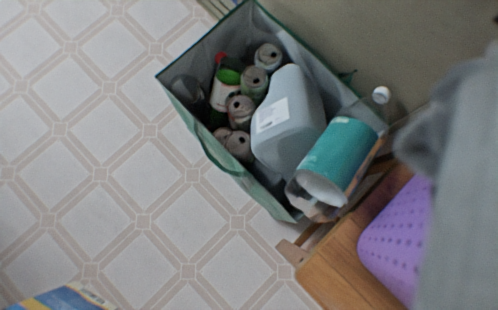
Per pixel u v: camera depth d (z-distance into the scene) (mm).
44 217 990
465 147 182
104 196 1008
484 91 186
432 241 183
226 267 976
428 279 184
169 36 1122
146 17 1134
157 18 1134
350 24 600
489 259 161
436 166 219
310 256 561
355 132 548
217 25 696
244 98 696
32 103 1061
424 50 514
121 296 952
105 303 923
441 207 180
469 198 172
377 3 516
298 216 675
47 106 1060
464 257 170
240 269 976
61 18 1125
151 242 984
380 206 576
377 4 518
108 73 1089
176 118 1064
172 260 976
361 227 569
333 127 574
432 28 473
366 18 558
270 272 977
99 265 967
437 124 207
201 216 1004
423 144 224
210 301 956
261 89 715
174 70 709
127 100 1072
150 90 1081
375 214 573
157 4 1145
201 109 798
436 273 176
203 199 1014
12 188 1005
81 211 997
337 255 557
